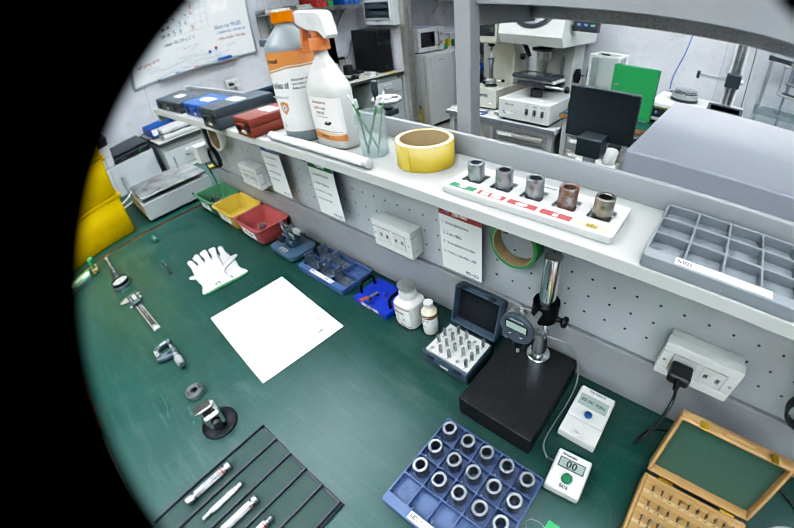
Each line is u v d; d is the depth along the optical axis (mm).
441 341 767
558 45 2103
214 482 547
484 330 789
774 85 2044
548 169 535
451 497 559
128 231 1155
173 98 966
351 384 721
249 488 548
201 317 854
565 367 699
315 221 1040
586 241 411
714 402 581
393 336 820
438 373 745
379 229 811
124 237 1147
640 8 398
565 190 436
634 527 503
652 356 617
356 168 565
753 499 493
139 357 747
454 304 788
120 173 2022
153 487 528
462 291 790
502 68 2808
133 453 569
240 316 859
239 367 743
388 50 3500
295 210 1079
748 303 330
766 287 348
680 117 689
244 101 771
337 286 925
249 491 540
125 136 2272
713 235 403
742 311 336
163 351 765
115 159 1963
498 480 553
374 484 573
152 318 839
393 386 720
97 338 779
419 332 830
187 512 503
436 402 694
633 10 404
